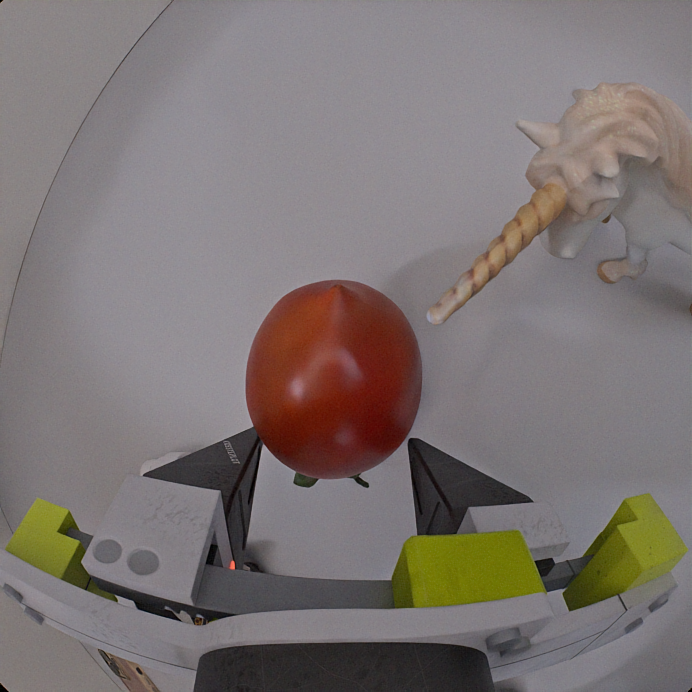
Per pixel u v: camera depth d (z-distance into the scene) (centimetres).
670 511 10.5
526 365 13.5
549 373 13.2
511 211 13.9
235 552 8.7
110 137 25.1
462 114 14.6
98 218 24.2
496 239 5.1
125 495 6.6
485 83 14.2
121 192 23.2
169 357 20.1
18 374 30.2
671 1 8.6
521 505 7.8
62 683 20.3
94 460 23.3
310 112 17.5
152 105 23.1
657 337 11.4
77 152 27.7
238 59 19.9
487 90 14.2
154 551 5.6
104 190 24.3
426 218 15.1
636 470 11.5
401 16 15.8
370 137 16.2
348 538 15.8
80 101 26.4
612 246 12.2
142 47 25.8
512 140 13.8
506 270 13.9
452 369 14.6
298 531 16.7
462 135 14.6
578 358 12.7
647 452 11.3
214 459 10.5
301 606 5.5
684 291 10.9
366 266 16.0
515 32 13.5
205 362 19.0
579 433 12.6
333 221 16.7
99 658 26.8
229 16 21.1
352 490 15.8
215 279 19.0
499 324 14.0
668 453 10.9
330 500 16.2
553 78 12.9
